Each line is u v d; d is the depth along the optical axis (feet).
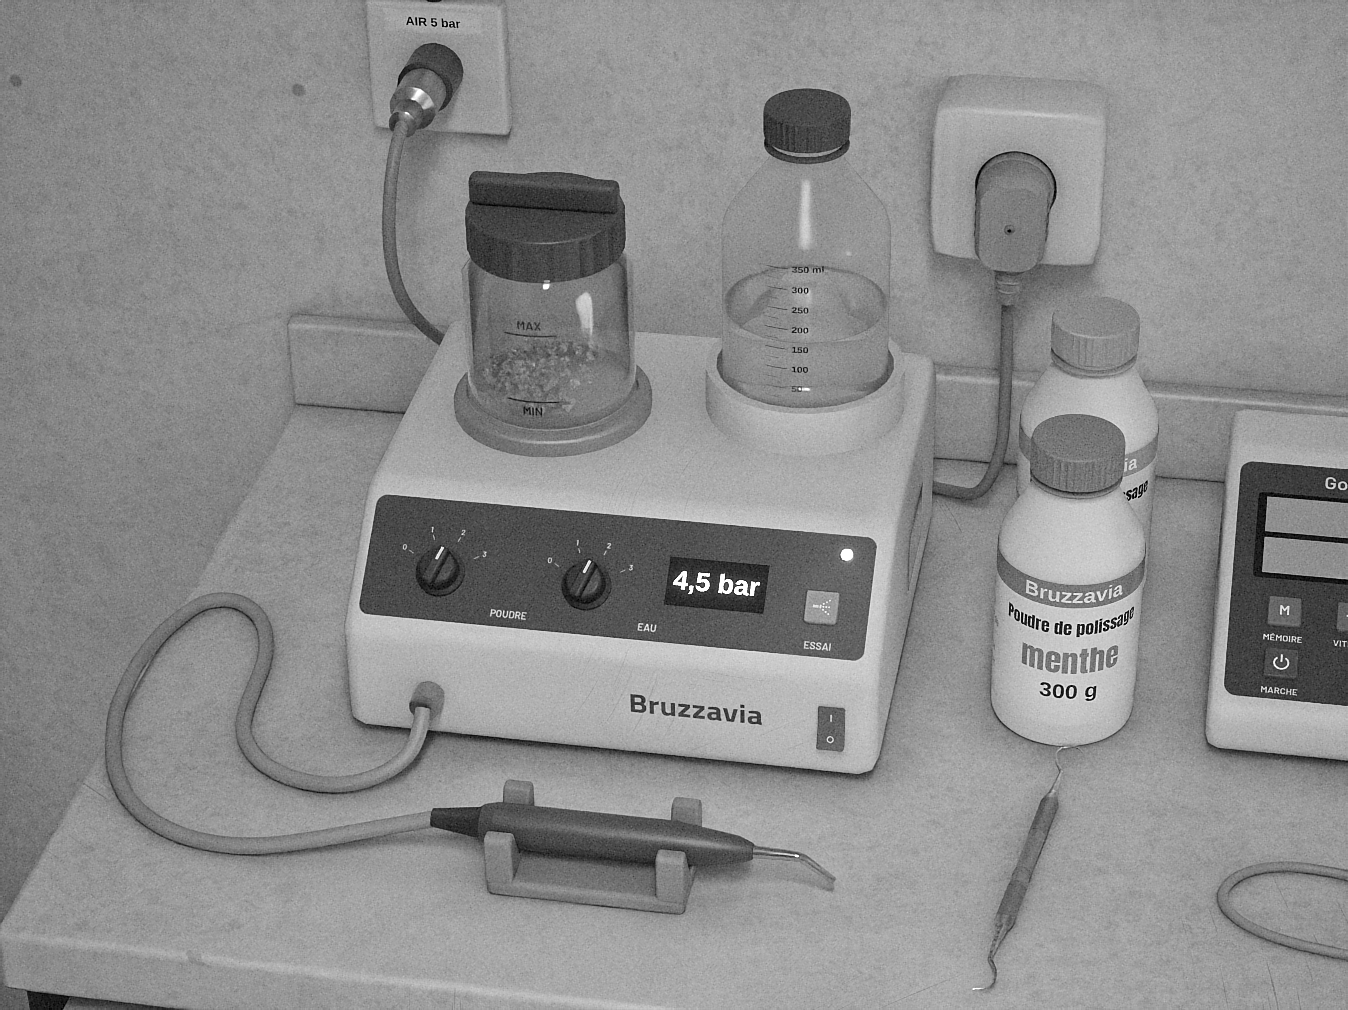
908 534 4.543
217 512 5.553
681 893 4.139
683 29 4.861
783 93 4.402
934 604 4.784
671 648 4.335
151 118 5.133
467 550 4.420
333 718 4.558
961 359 5.090
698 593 4.352
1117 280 4.957
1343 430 4.650
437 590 4.395
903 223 4.974
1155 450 4.652
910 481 4.500
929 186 4.929
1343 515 4.533
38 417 5.513
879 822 4.328
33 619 5.770
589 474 4.475
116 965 4.145
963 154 4.742
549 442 4.505
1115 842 4.281
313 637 4.736
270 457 5.188
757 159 4.961
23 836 6.077
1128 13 4.706
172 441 5.486
